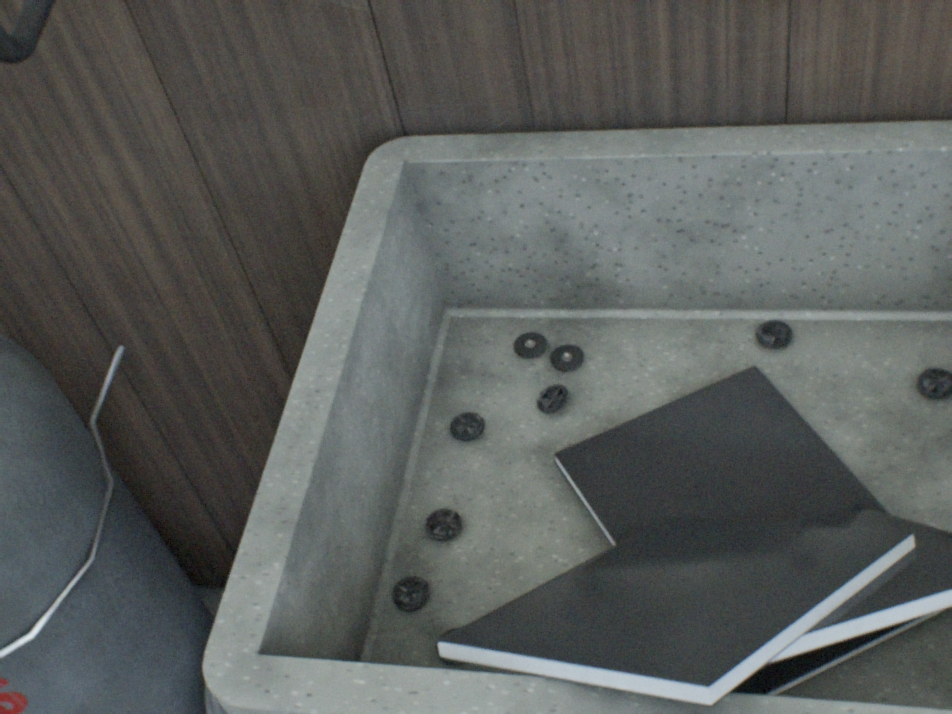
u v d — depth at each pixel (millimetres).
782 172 838
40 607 1024
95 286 1133
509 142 882
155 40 893
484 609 823
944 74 805
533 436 911
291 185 987
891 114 836
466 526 869
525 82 867
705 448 860
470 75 870
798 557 690
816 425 874
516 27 832
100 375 1246
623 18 812
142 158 991
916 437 852
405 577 842
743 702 579
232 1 854
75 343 1209
